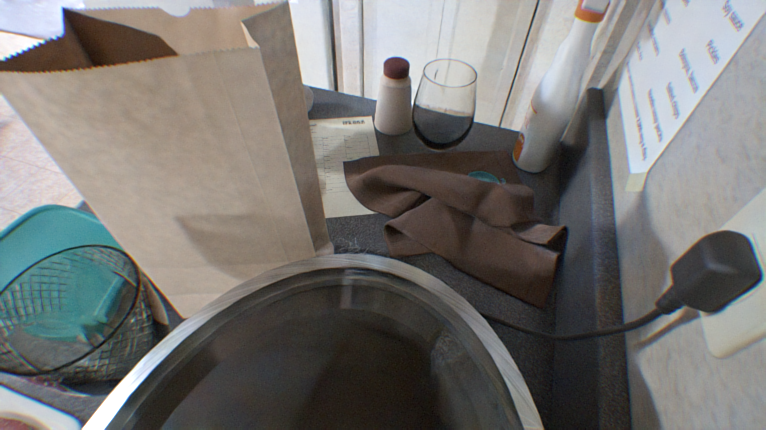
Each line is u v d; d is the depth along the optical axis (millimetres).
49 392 352
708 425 197
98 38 267
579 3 431
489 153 588
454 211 494
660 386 245
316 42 1881
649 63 398
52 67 229
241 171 267
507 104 1865
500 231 490
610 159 443
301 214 308
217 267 343
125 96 212
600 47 538
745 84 238
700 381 211
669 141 315
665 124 329
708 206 245
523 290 437
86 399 350
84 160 243
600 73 557
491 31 1683
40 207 415
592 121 493
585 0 401
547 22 1425
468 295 435
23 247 383
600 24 1340
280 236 323
